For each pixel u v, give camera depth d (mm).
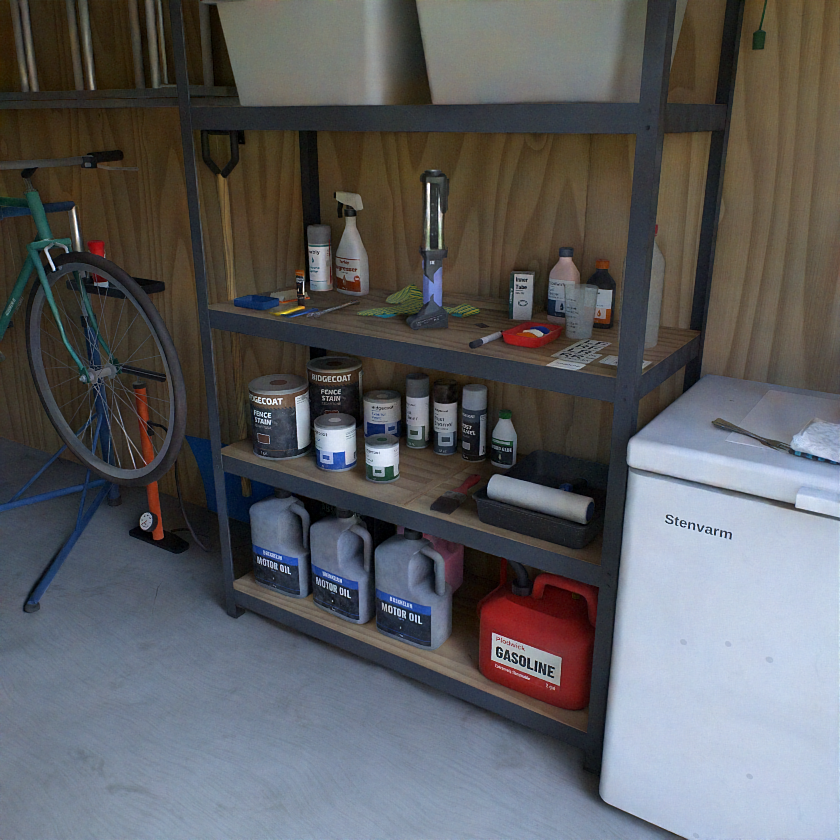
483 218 2128
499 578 2440
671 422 1531
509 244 2108
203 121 1944
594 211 1961
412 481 2088
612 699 1645
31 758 1909
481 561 2459
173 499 3198
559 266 1923
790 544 1355
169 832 1711
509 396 2239
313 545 2242
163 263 2857
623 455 1592
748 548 1397
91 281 2839
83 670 2212
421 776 1855
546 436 2212
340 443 2120
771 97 1687
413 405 2254
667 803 1641
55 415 2574
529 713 1917
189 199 2042
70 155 2964
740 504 1382
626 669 1603
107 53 2711
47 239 2331
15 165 2225
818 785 1451
